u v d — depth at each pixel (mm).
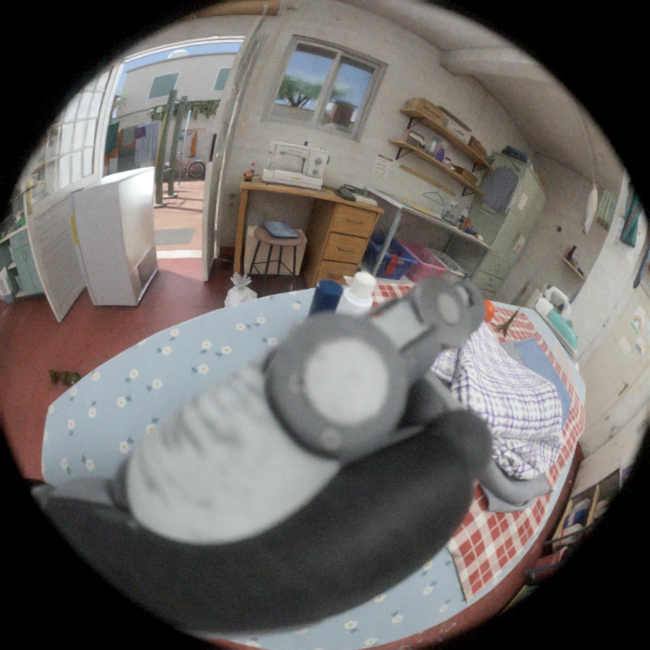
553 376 264
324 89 977
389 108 1126
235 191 1421
